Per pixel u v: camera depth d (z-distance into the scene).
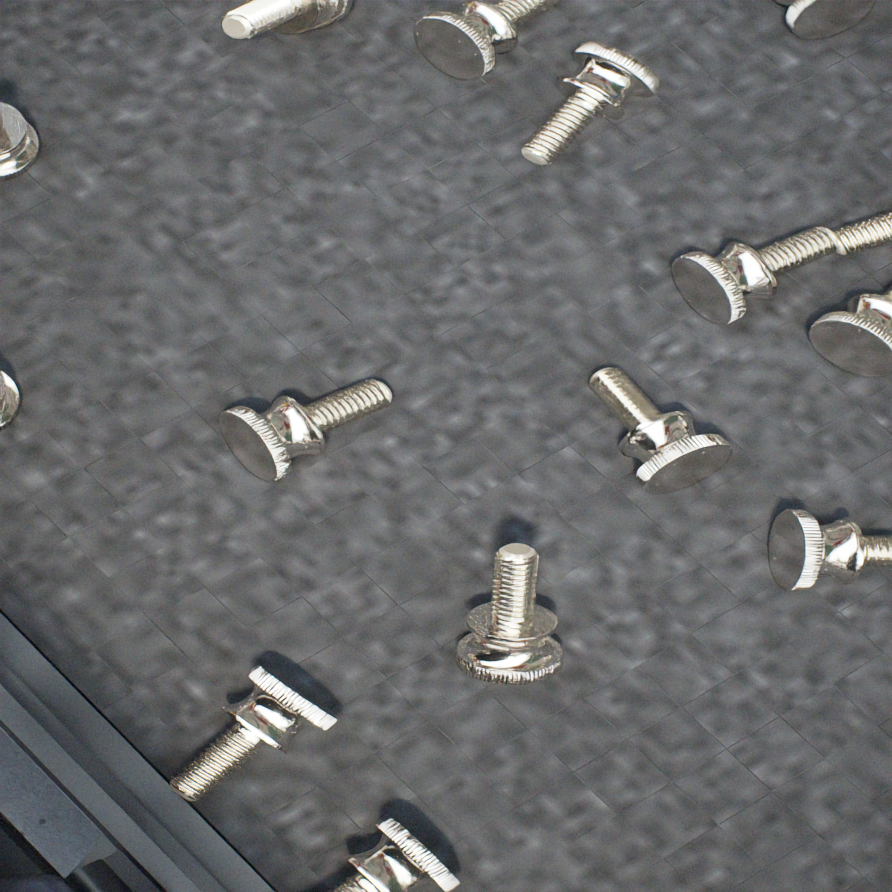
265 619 0.477
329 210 0.513
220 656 0.474
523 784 0.466
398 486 0.489
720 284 0.489
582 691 0.474
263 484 0.488
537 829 0.463
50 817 0.581
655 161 0.521
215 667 0.473
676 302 0.508
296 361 0.499
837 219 0.517
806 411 0.499
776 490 0.492
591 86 0.510
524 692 0.473
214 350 0.500
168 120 0.521
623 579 0.483
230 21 0.501
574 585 0.482
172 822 0.460
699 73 0.530
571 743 0.469
